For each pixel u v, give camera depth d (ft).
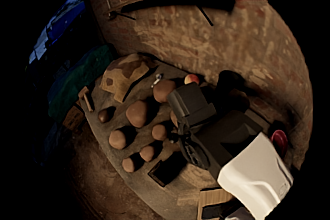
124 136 1.530
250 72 1.289
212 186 1.152
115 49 4.451
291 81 0.698
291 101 0.831
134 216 2.589
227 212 0.608
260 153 0.228
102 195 3.087
